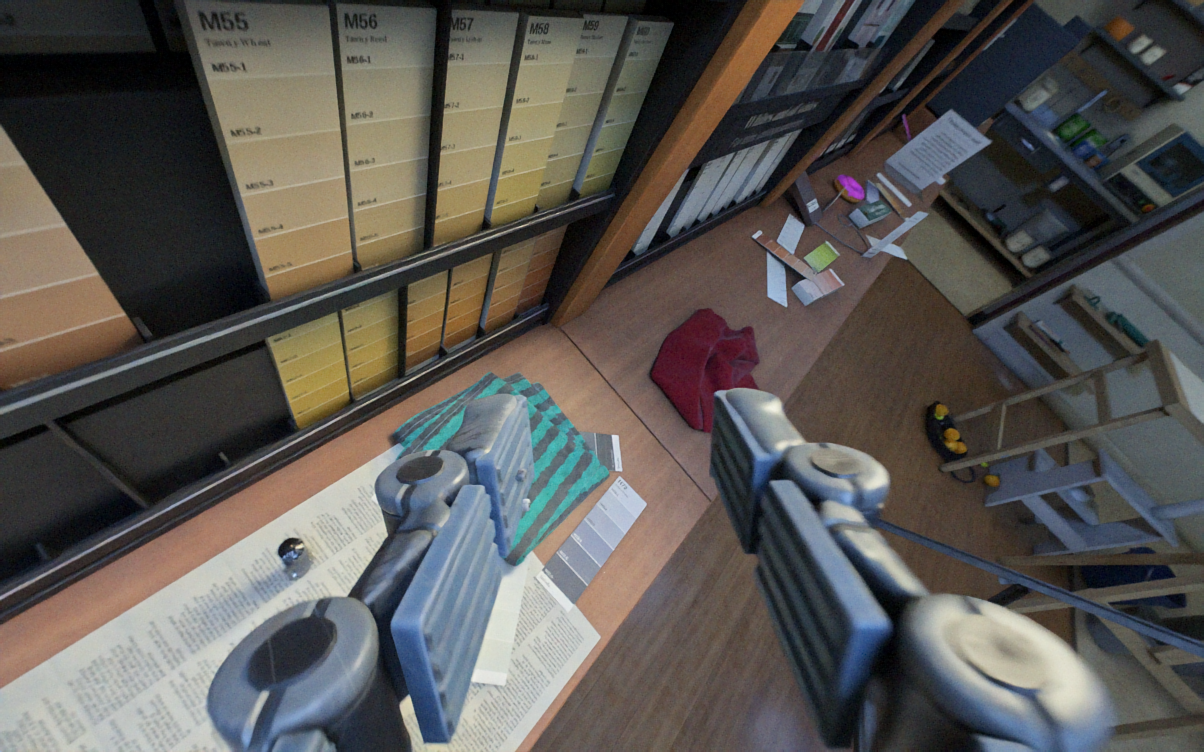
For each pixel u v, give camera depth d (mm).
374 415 491
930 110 2135
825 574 54
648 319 759
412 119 255
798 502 66
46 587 328
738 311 880
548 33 278
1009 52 1872
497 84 281
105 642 335
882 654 56
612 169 449
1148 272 2718
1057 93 4075
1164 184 3514
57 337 203
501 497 83
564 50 297
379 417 497
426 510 68
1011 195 4564
